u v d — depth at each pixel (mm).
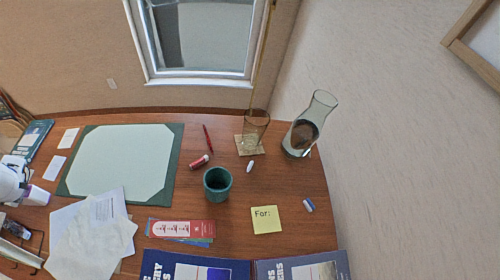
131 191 488
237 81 1353
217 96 1458
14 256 284
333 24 493
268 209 464
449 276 157
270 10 649
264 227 441
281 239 435
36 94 1334
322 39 585
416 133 254
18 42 824
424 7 171
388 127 331
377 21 301
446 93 179
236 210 472
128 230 430
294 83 921
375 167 378
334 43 511
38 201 424
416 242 238
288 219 460
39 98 1388
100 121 629
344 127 512
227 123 618
